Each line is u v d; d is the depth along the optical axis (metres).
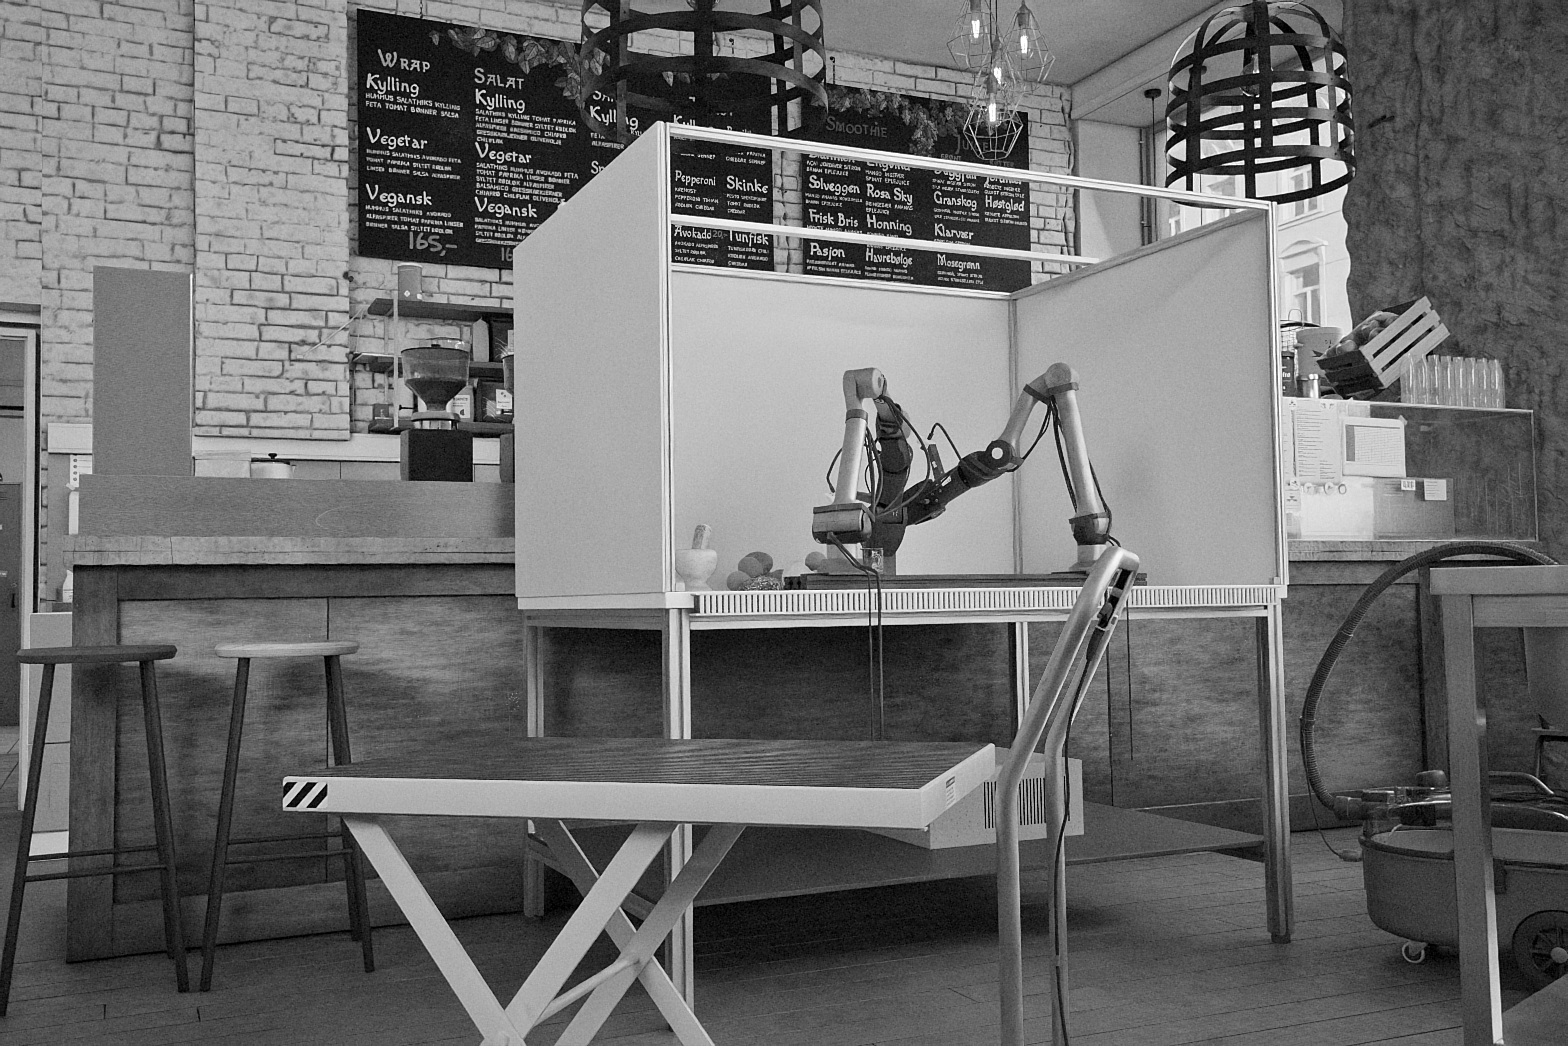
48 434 6.025
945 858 3.272
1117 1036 2.718
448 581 3.852
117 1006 3.060
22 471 11.332
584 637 4.015
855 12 7.262
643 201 2.922
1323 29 5.148
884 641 4.404
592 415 3.220
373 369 6.607
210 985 3.166
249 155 6.361
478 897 3.840
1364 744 5.178
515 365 3.834
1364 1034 2.721
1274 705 3.450
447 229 6.766
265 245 6.360
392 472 6.639
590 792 1.491
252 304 6.328
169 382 3.783
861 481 4.272
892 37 7.590
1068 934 3.535
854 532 3.007
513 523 3.943
